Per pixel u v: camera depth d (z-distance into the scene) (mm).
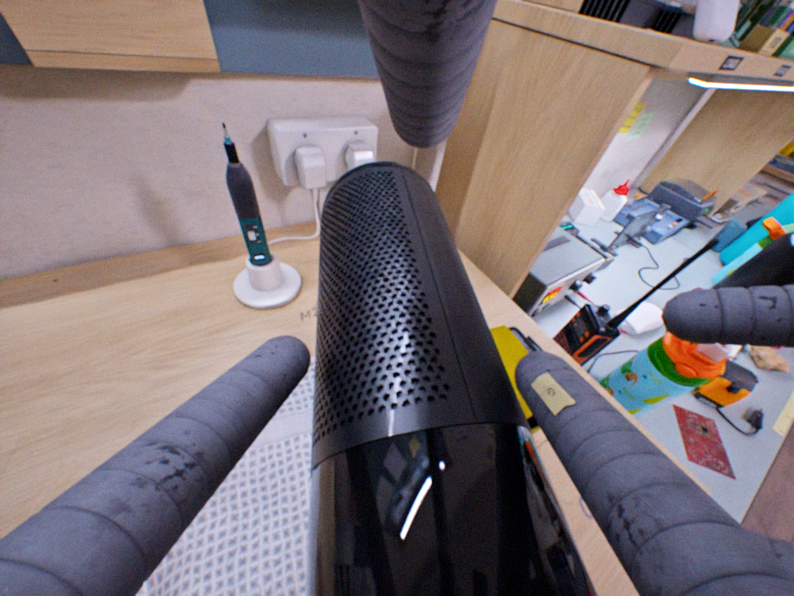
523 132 394
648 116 863
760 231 786
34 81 263
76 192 329
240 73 331
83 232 357
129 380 291
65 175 315
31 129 281
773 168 1693
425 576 54
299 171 385
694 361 365
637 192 1135
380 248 112
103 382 286
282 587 210
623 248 840
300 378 88
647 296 380
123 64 242
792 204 730
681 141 1015
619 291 705
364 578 58
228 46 299
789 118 821
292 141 370
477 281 467
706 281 791
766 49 488
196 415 55
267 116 373
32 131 282
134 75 291
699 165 997
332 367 94
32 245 341
